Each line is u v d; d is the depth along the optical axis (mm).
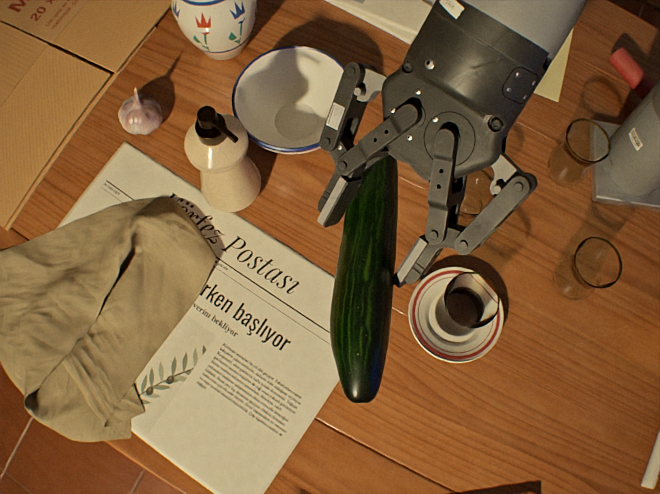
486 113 299
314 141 697
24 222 685
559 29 279
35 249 669
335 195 371
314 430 610
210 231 682
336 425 612
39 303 636
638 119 600
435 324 643
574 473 592
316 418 617
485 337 630
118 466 1281
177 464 595
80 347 625
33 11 783
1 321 642
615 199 682
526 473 593
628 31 789
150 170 707
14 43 764
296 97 731
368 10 770
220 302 654
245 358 634
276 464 597
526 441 605
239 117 667
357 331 329
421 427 611
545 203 696
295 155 714
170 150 717
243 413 615
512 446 603
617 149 655
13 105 730
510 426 610
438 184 328
